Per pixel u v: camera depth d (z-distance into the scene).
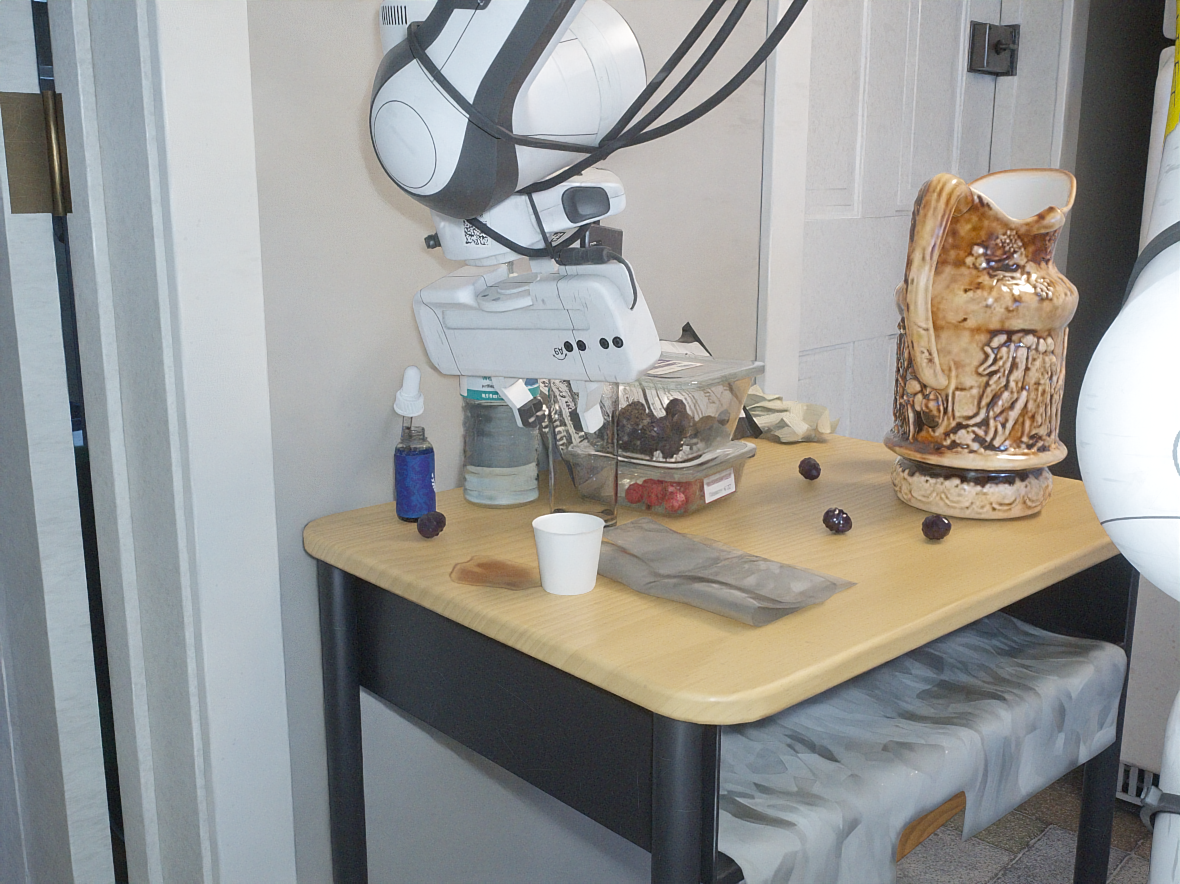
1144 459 0.286
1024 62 1.916
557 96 0.658
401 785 1.081
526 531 0.912
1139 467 0.288
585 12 0.690
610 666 0.663
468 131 0.621
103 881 1.040
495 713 0.814
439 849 1.130
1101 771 1.066
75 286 0.930
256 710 0.934
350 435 0.980
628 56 0.697
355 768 0.949
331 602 0.913
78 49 0.842
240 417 0.884
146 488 0.901
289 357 0.926
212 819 0.927
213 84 0.829
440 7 0.603
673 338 1.274
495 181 0.642
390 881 1.089
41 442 0.943
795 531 0.913
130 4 0.802
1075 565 0.863
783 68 1.320
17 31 0.883
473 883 1.172
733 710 0.624
